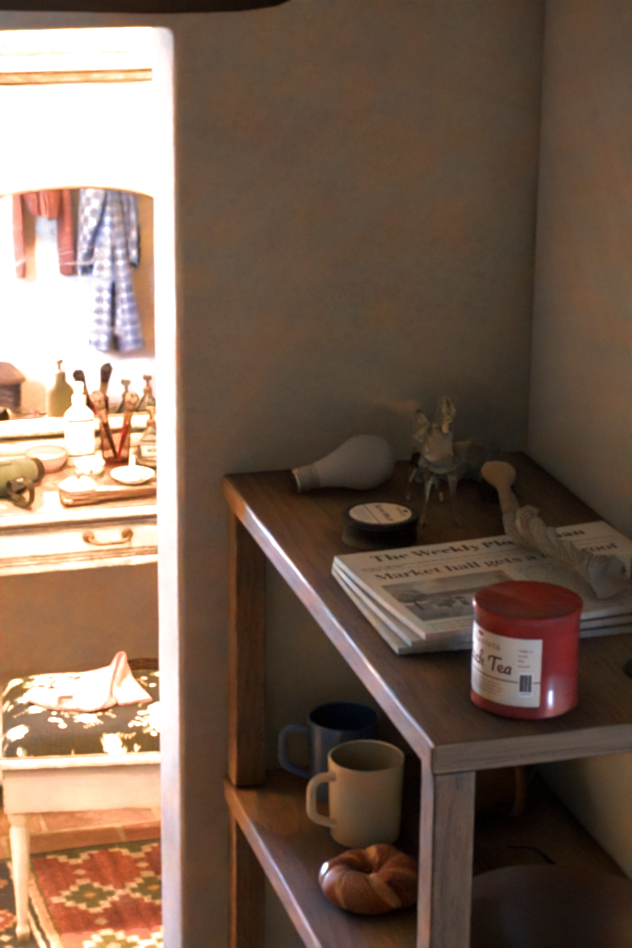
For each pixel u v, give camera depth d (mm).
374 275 2531
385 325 2553
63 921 4808
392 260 2532
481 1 2469
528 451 2624
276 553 2325
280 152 2460
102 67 5190
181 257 2466
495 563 2211
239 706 2584
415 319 2560
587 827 2537
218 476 2553
